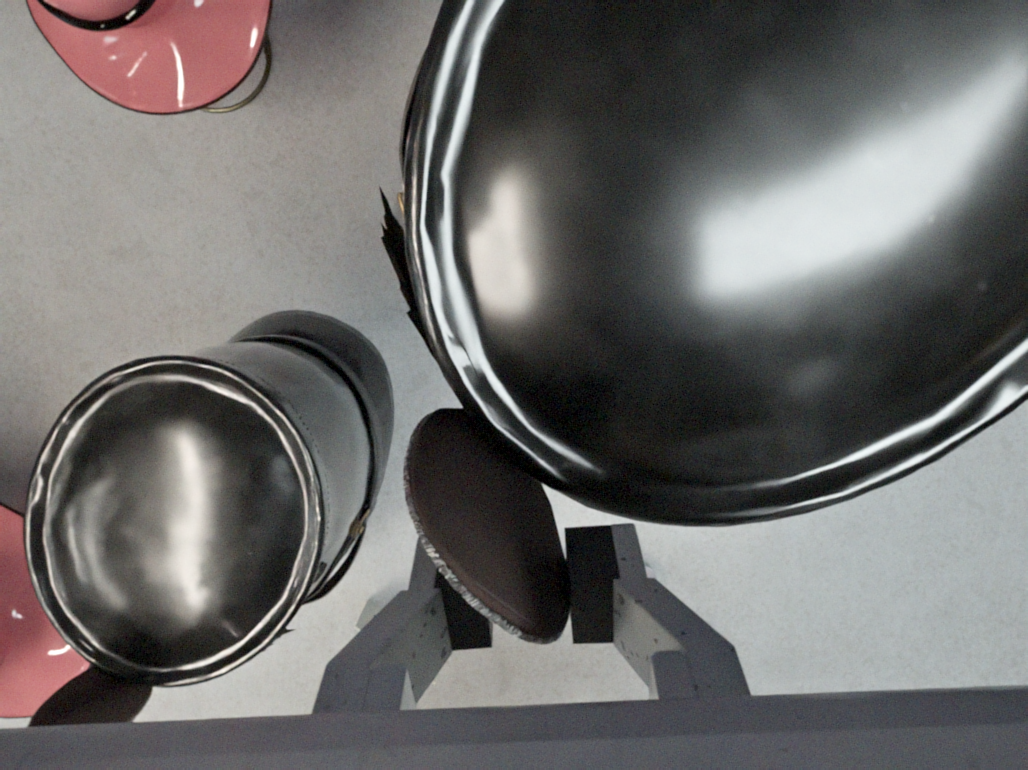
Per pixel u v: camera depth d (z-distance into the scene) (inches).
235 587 13.95
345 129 19.71
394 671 4.16
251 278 20.23
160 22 14.94
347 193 19.93
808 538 21.32
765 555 21.38
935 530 21.30
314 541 13.99
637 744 3.31
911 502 21.19
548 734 3.40
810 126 4.89
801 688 21.94
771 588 21.51
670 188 5.06
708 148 4.95
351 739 3.47
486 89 5.14
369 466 18.16
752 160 4.97
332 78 19.53
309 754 3.40
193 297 20.29
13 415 20.70
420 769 3.29
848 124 4.88
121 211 19.97
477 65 5.09
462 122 5.22
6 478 20.95
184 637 14.16
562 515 21.18
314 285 20.26
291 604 14.23
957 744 3.20
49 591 14.23
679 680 3.95
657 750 3.28
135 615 14.00
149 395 13.37
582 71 4.91
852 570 21.45
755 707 3.47
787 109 4.86
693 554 21.36
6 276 20.18
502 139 5.18
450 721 3.53
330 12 19.31
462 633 5.07
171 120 19.66
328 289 20.28
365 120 19.68
